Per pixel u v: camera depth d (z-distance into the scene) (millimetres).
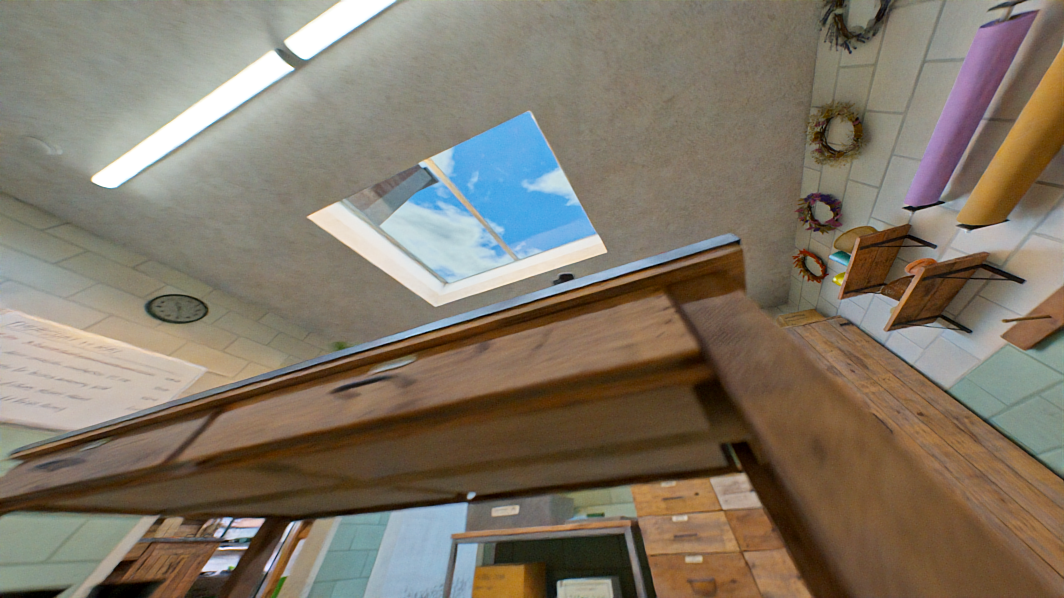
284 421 484
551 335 396
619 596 1665
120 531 1580
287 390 562
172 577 3722
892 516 174
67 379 1634
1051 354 1104
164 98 1421
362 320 2820
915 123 1160
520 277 2515
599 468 791
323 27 1218
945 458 1427
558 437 548
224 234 2019
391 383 451
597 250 2370
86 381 1683
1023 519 1217
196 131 1512
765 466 767
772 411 239
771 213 2086
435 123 1555
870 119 1315
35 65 1308
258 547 1176
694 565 1473
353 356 532
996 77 842
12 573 1314
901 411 1621
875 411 1663
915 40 1038
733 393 274
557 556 2079
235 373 2278
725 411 601
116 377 1779
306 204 1876
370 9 1191
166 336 2047
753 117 1601
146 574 3579
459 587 3074
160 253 2117
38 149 1536
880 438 202
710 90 1496
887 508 178
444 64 1369
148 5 1184
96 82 1363
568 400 345
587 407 435
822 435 216
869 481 189
